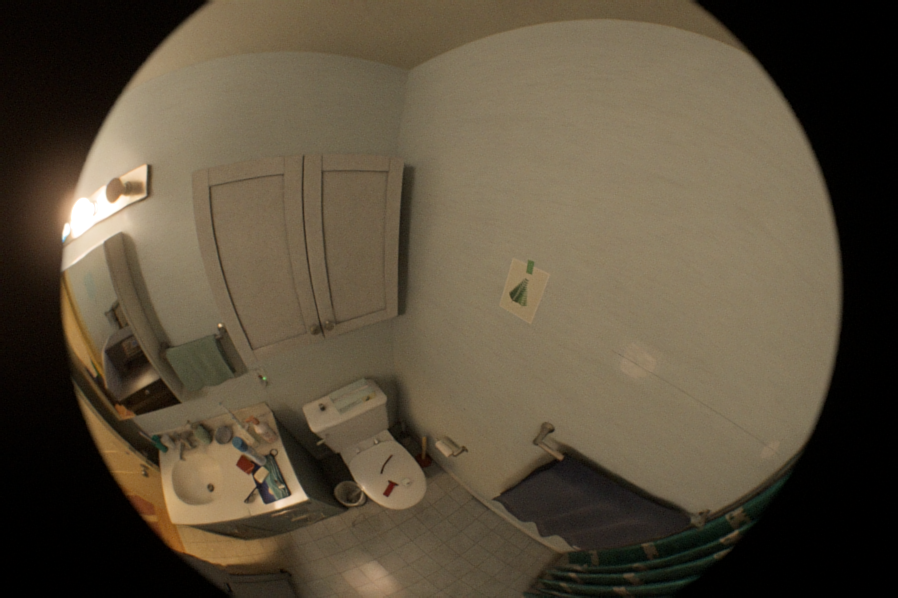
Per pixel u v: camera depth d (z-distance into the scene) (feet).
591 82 0.819
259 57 0.704
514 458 2.381
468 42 1.223
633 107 0.723
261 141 1.386
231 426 2.020
